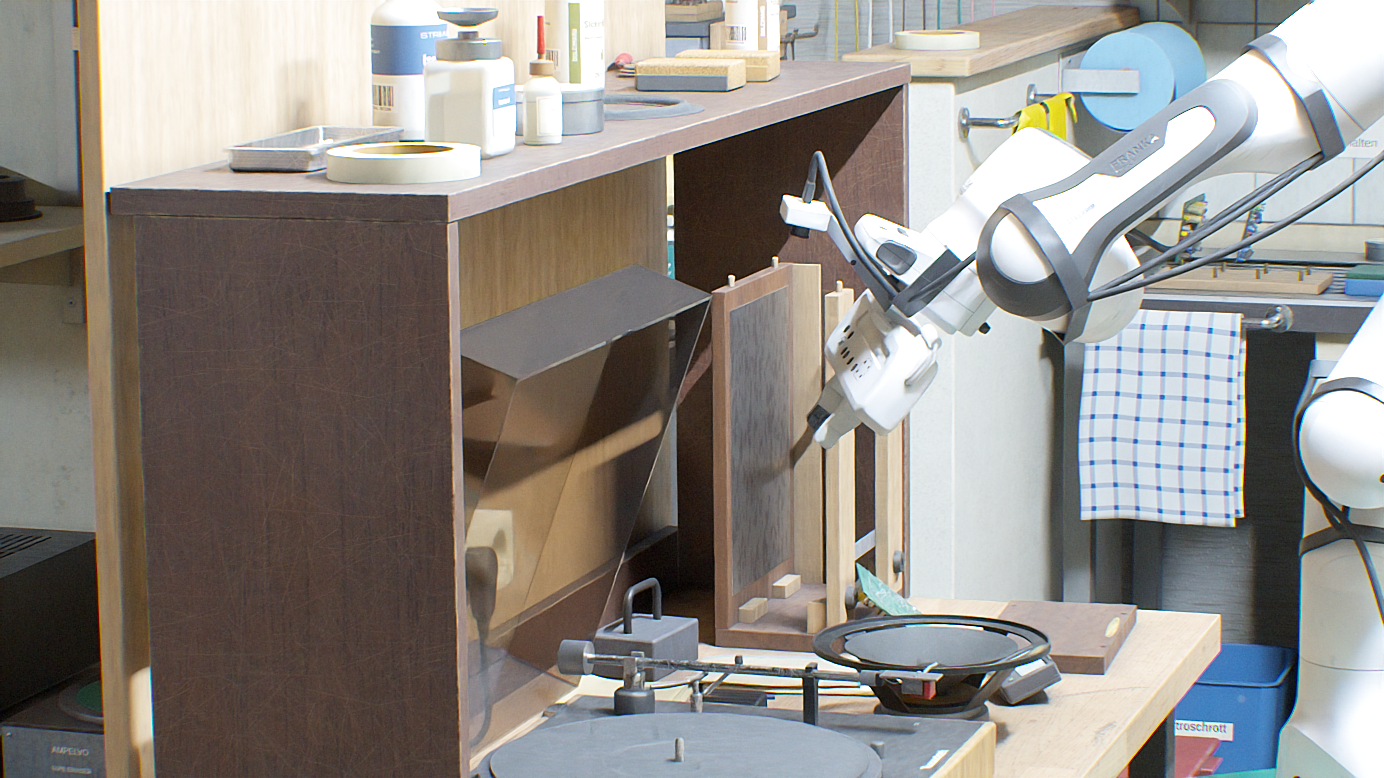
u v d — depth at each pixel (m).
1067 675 3.399
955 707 3.152
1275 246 5.640
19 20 3.393
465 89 2.740
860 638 3.226
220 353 2.602
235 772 2.652
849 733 2.945
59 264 3.375
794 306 3.680
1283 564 5.735
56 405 3.443
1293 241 5.630
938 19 5.705
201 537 2.630
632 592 3.413
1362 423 2.908
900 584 3.688
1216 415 5.043
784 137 3.684
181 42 2.713
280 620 2.620
